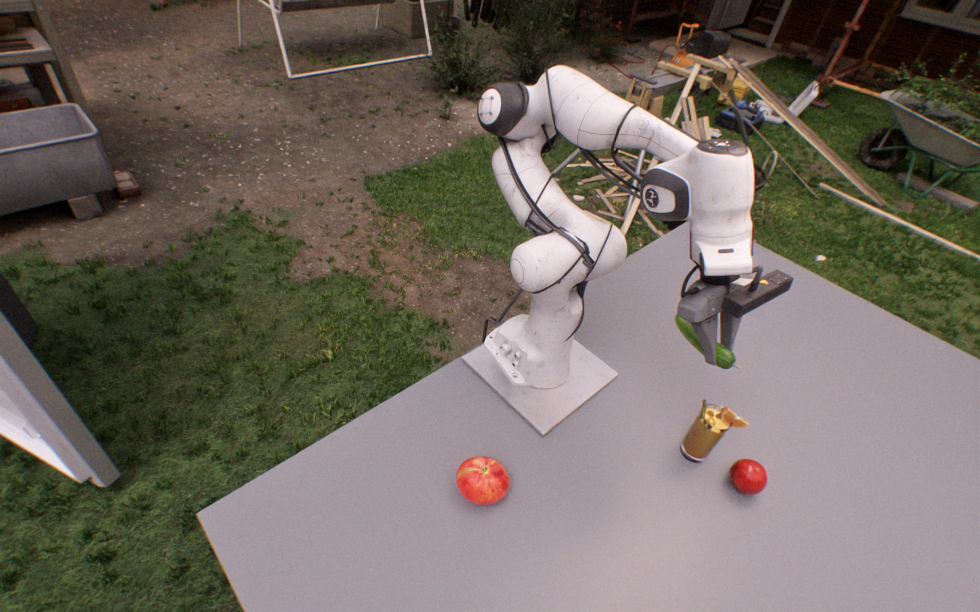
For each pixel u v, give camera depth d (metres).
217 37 5.084
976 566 0.978
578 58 5.808
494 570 0.884
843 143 4.616
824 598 0.905
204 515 0.903
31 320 2.063
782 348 1.385
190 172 3.155
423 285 2.566
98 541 1.525
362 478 0.985
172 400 1.934
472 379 1.195
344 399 2.017
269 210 2.935
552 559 0.908
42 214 2.697
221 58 4.666
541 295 0.984
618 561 0.917
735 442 1.137
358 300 2.449
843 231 3.434
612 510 0.988
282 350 2.171
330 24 5.811
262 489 0.949
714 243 0.761
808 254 3.150
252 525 0.899
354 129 3.842
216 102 3.950
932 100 3.657
